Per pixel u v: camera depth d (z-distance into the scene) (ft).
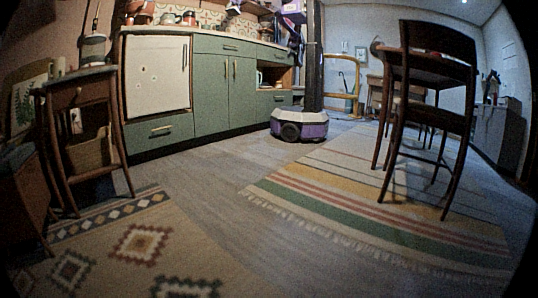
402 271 1.144
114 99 1.801
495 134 2.629
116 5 2.628
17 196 0.446
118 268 1.133
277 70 6.956
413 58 2.235
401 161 3.732
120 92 2.691
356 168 3.432
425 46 1.320
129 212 1.968
